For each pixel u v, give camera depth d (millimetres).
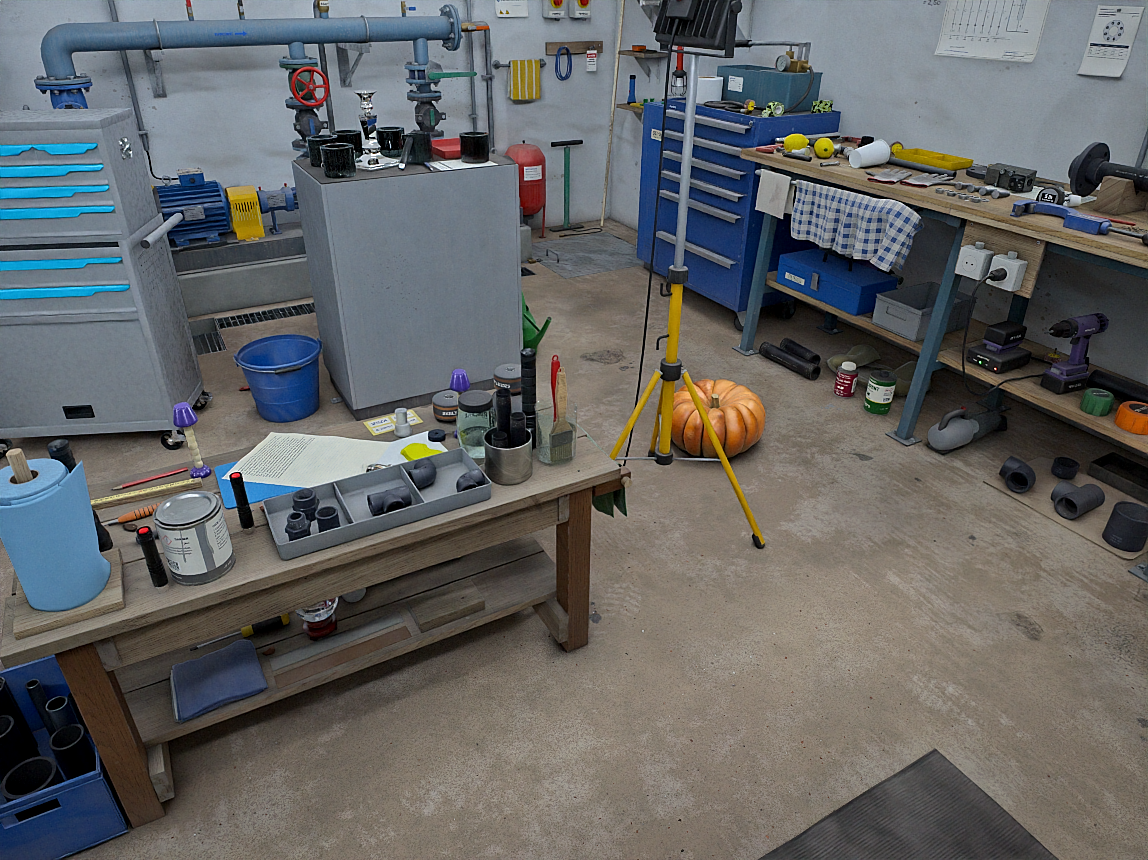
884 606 2060
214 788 1577
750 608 2051
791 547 2275
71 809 1403
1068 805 1554
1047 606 2061
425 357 2913
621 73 4931
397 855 1460
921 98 3150
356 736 1692
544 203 4908
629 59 4821
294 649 1712
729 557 2234
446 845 1478
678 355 3449
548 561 1982
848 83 3444
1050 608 2054
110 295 2443
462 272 2834
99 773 1400
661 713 1753
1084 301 2776
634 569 2185
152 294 2539
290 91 4136
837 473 2622
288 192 3956
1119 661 1891
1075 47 2601
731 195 3361
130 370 2571
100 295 2439
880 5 3210
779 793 1579
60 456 1313
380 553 1499
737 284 3521
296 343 3002
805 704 1776
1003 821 1520
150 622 1298
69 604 1260
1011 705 1774
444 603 1801
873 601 2076
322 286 2825
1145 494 2468
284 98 4136
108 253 2369
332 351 2955
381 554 1501
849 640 1952
